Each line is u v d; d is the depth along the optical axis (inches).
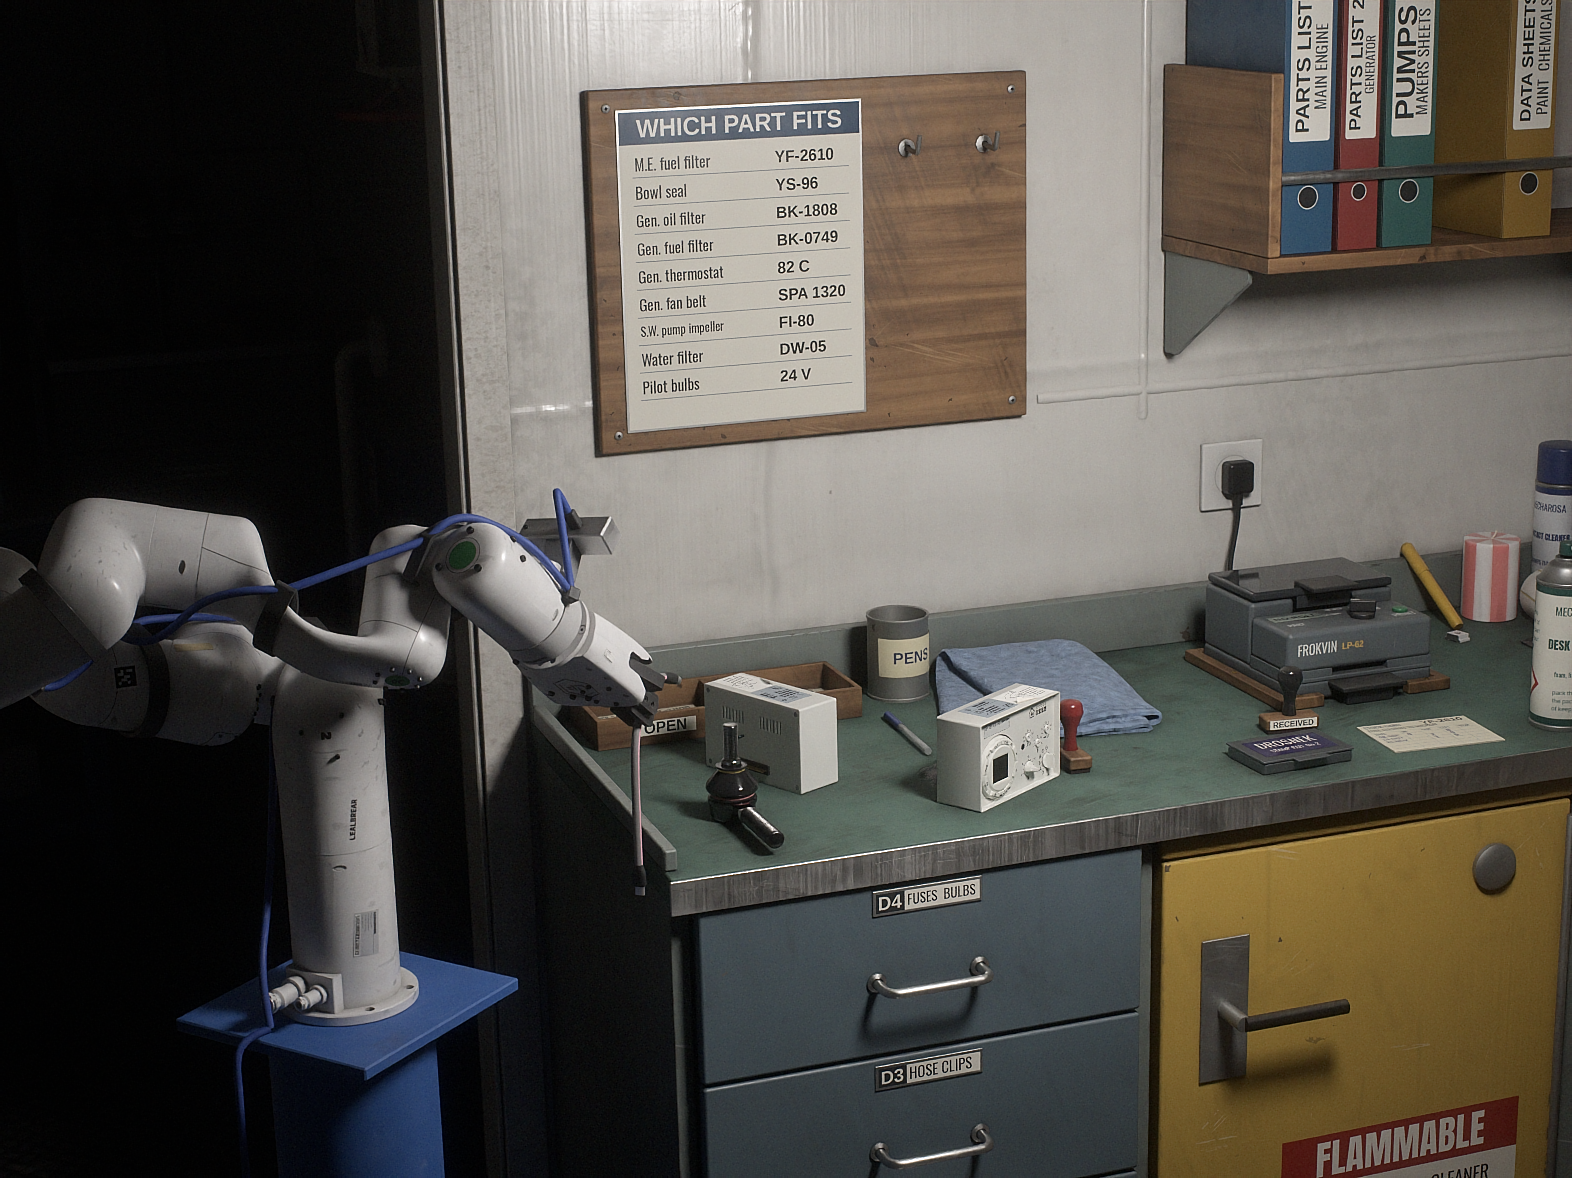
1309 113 110.63
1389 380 125.90
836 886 97.29
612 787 102.77
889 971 99.20
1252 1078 106.81
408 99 150.30
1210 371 122.42
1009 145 115.57
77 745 230.98
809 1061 98.93
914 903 98.79
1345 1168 109.55
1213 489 123.56
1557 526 126.54
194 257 242.26
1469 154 117.08
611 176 109.72
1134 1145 105.00
